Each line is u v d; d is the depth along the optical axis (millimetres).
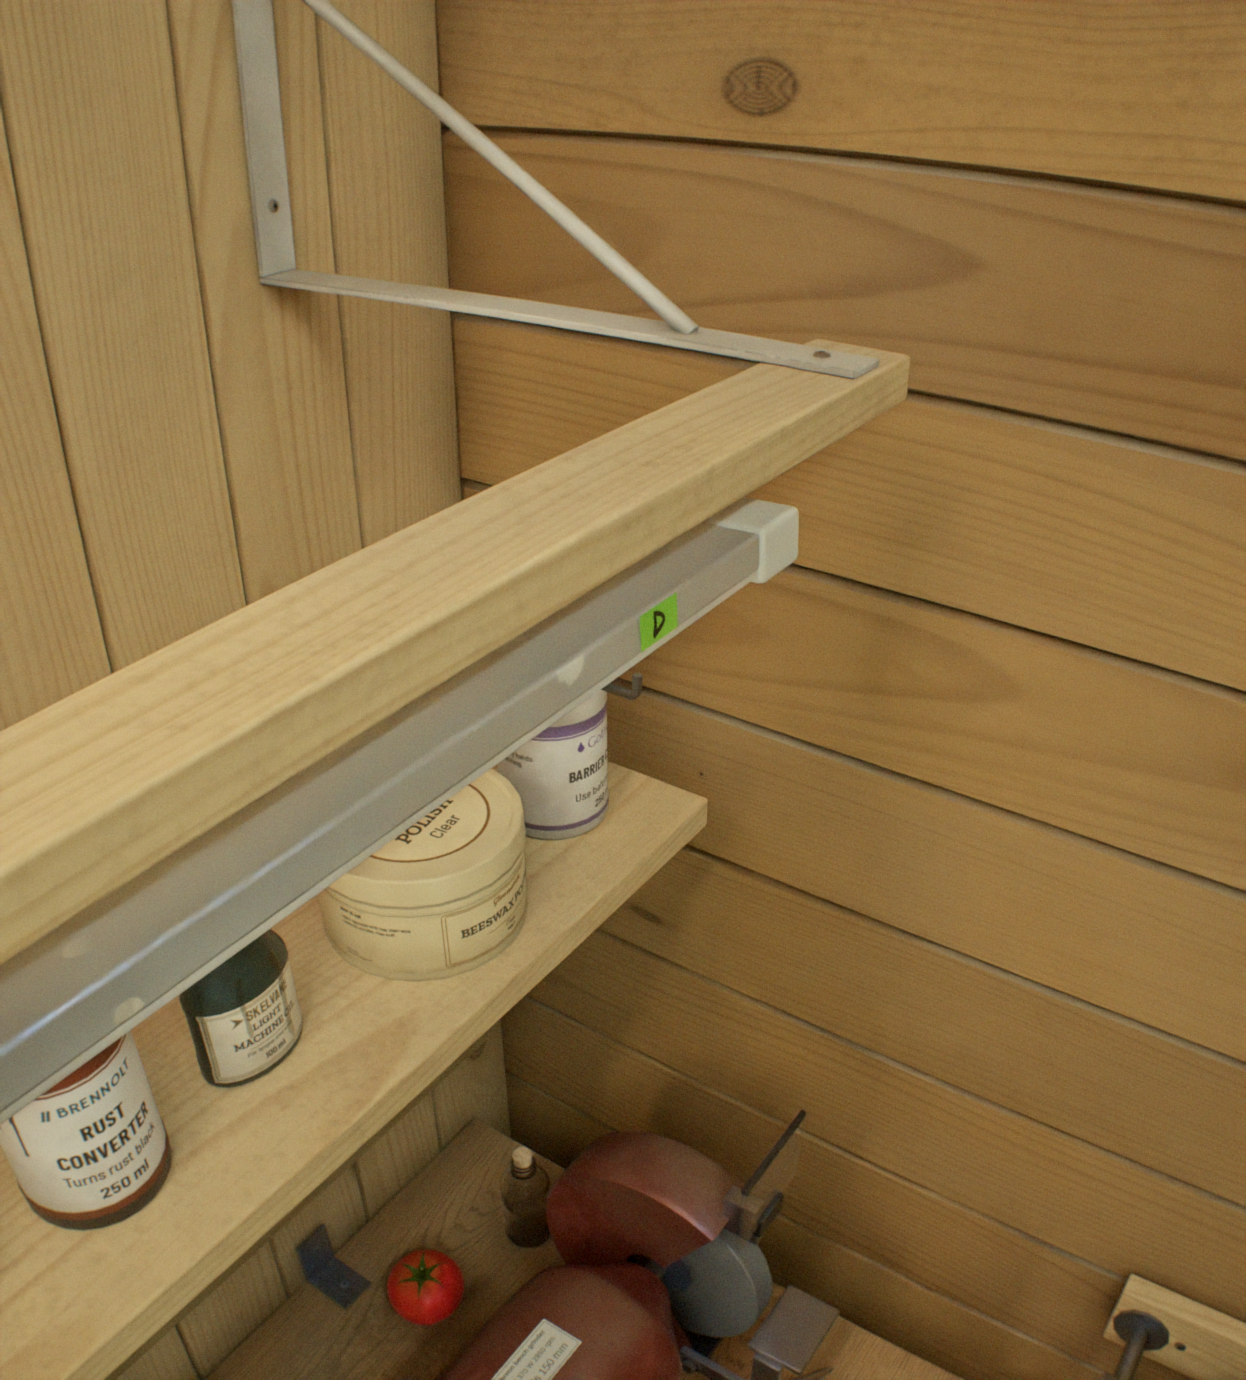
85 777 239
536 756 660
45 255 525
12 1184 481
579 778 672
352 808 308
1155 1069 710
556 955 627
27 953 261
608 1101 1049
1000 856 710
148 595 636
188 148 569
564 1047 1050
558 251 700
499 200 706
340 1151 517
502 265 726
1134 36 482
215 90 569
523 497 364
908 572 664
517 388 762
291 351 666
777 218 615
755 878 832
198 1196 481
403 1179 1025
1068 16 493
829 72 564
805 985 849
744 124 601
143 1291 441
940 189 561
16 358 530
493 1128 1132
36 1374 408
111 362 573
